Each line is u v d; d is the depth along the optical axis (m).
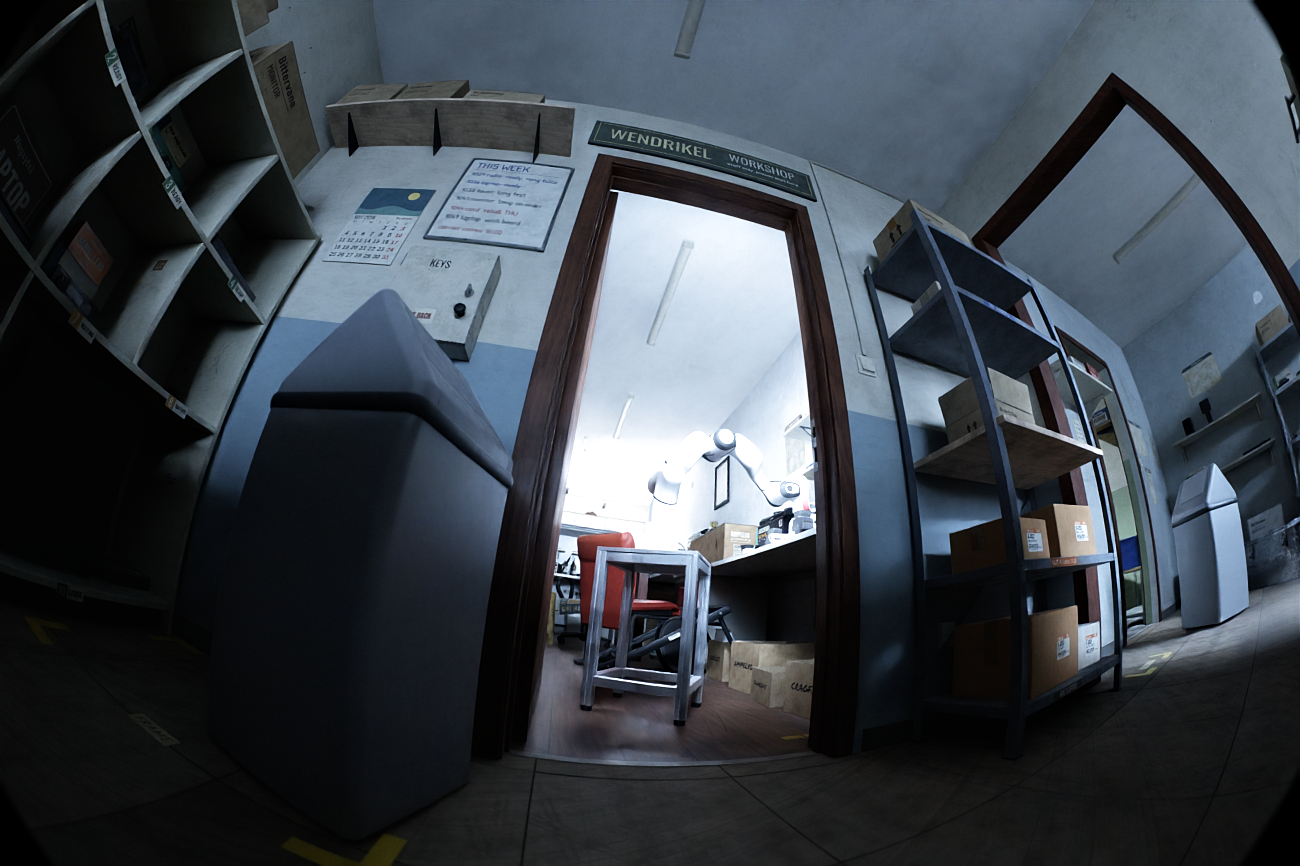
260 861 0.157
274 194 0.925
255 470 0.505
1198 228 1.089
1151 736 0.289
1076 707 0.684
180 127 0.549
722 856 0.422
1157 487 1.836
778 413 3.590
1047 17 0.748
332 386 0.553
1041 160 1.219
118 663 0.290
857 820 0.485
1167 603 1.383
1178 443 1.723
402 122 1.363
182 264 0.598
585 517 8.663
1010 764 0.521
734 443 1.913
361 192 1.320
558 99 1.800
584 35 1.468
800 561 2.093
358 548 0.436
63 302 0.243
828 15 1.226
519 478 1.005
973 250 1.295
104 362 0.449
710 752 0.953
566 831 0.475
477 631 0.666
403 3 1.182
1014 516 0.790
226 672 0.361
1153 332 2.121
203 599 0.676
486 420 0.834
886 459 1.260
